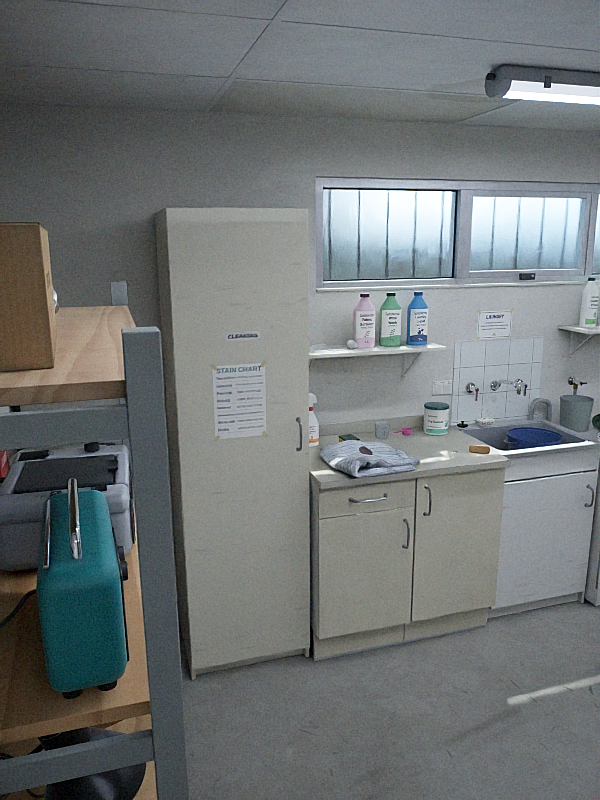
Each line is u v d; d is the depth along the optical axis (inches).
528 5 60.17
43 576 26.04
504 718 99.52
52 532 29.76
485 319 132.04
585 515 125.10
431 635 120.22
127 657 28.14
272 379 100.21
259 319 97.41
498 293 131.58
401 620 114.29
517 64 80.24
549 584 126.45
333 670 111.25
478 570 116.81
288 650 112.48
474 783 87.54
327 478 103.75
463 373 133.19
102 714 26.91
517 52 75.14
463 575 116.06
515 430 133.09
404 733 96.70
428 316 128.10
